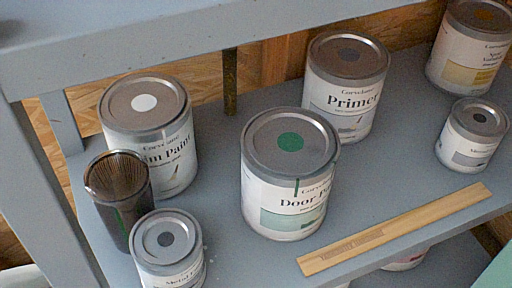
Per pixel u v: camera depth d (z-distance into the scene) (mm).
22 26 200
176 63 765
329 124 525
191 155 591
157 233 484
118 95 554
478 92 735
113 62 214
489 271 488
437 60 733
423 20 935
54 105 577
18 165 232
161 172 563
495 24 671
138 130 512
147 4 212
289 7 233
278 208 512
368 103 618
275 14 232
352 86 587
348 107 613
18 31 197
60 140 620
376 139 676
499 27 667
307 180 475
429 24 952
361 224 580
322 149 503
